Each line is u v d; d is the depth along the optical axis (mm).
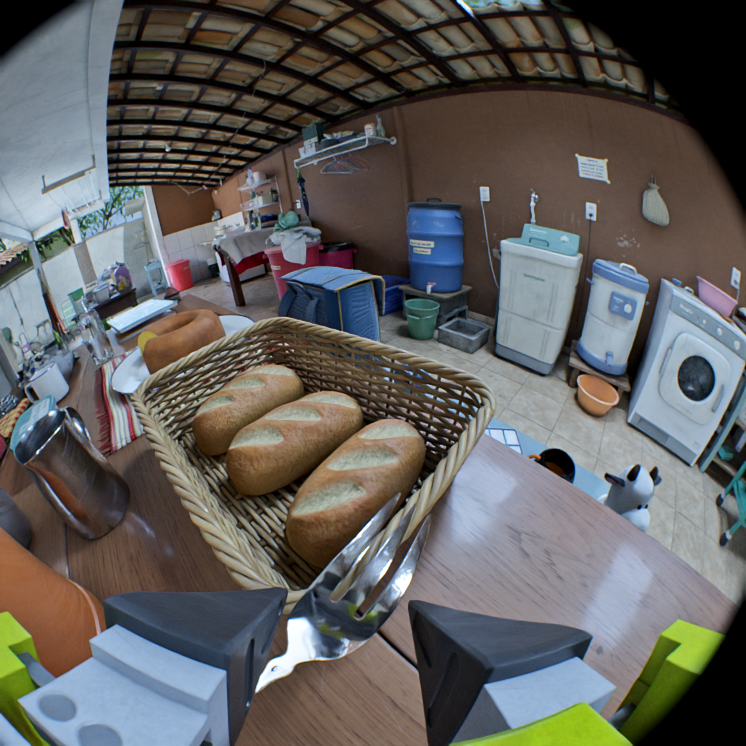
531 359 1519
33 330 4830
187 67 1075
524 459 223
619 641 69
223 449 273
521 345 1536
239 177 4032
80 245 4100
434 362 218
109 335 819
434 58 863
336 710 101
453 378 206
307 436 227
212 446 267
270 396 288
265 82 1508
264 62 1133
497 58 636
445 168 1695
